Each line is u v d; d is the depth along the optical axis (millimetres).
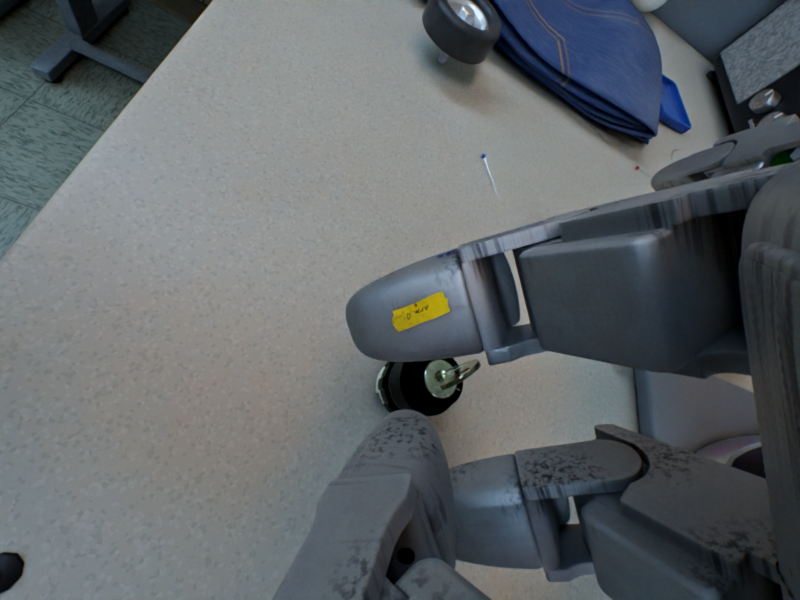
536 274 62
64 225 148
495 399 207
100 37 1122
